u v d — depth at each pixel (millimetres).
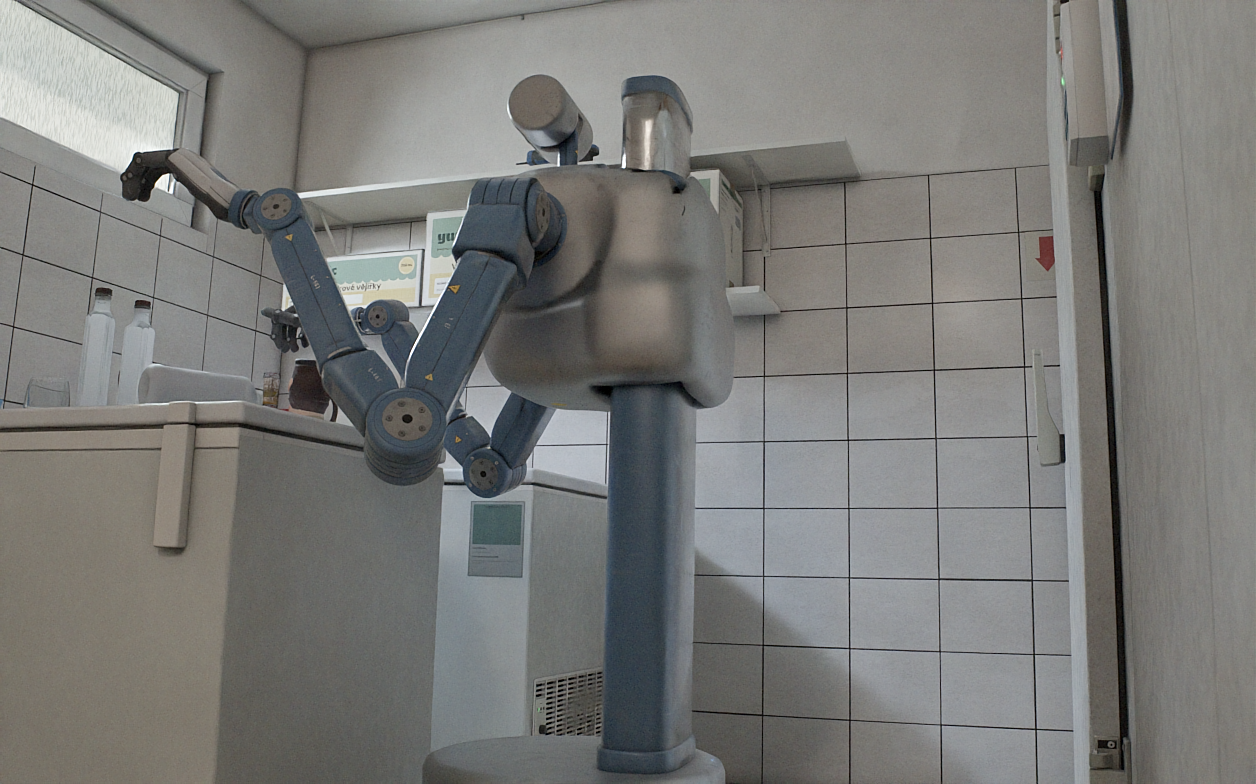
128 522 1837
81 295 3159
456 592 2869
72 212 3136
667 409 1909
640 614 1835
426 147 3984
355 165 4073
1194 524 1010
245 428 1817
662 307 1855
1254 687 741
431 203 3781
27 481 1928
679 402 1947
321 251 1724
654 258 1905
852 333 3354
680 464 1938
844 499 3274
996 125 3328
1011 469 3135
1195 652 1023
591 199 1968
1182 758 1129
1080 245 1992
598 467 3544
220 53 3768
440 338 1677
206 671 1735
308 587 1950
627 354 1854
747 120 3596
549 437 3617
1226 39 745
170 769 1725
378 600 2158
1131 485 1651
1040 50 3324
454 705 2815
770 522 3333
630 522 1867
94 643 1817
